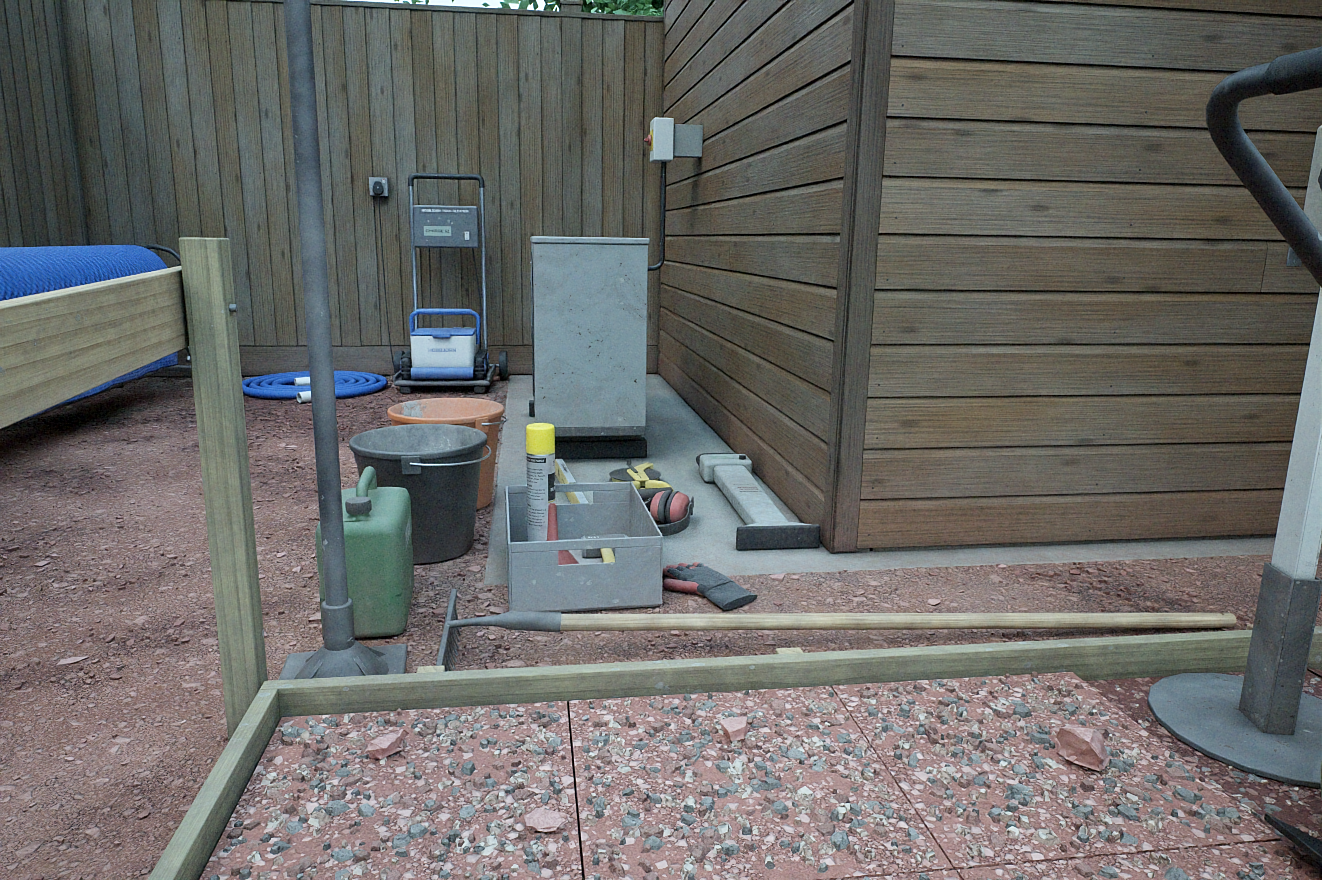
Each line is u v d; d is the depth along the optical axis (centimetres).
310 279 127.9
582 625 149.7
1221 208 200.5
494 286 454.5
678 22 396.0
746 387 284.7
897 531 206.8
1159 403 209.2
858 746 116.4
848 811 103.8
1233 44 192.5
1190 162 197.1
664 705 127.2
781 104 239.7
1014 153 191.0
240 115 420.9
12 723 130.2
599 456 291.1
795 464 231.6
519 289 456.3
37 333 79.5
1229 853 97.7
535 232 451.4
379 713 123.6
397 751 113.1
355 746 115.5
